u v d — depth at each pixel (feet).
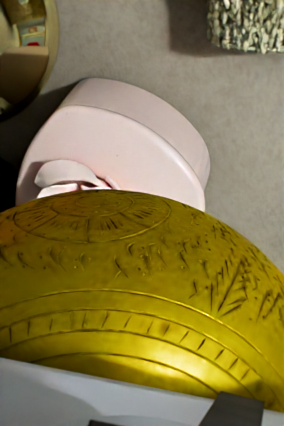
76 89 1.943
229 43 1.800
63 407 0.609
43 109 2.049
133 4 1.945
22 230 0.915
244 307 0.892
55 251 0.886
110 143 1.824
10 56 1.922
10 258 0.893
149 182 1.835
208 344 0.864
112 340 0.848
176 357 0.853
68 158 1.845
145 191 1.841
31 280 0.874
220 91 1.976
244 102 1.976
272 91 1.960
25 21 1.924
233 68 1.957
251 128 1.992
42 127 1.847
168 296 0.868
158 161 1.823
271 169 2.014
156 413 0.629
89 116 1.820
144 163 1.826
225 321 0.877
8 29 1.901
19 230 0.916
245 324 0.886
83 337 0.848
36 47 1.953
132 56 1.981
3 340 0.859
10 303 0.869
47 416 0.592
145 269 0.876
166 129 1.894
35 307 0.862
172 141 1.874
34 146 1.856
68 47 1.996
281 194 2.029
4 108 2.011
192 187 1.836
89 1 1.957
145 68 1.985
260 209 2.047
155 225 0.913
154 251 0.888
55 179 1.813
